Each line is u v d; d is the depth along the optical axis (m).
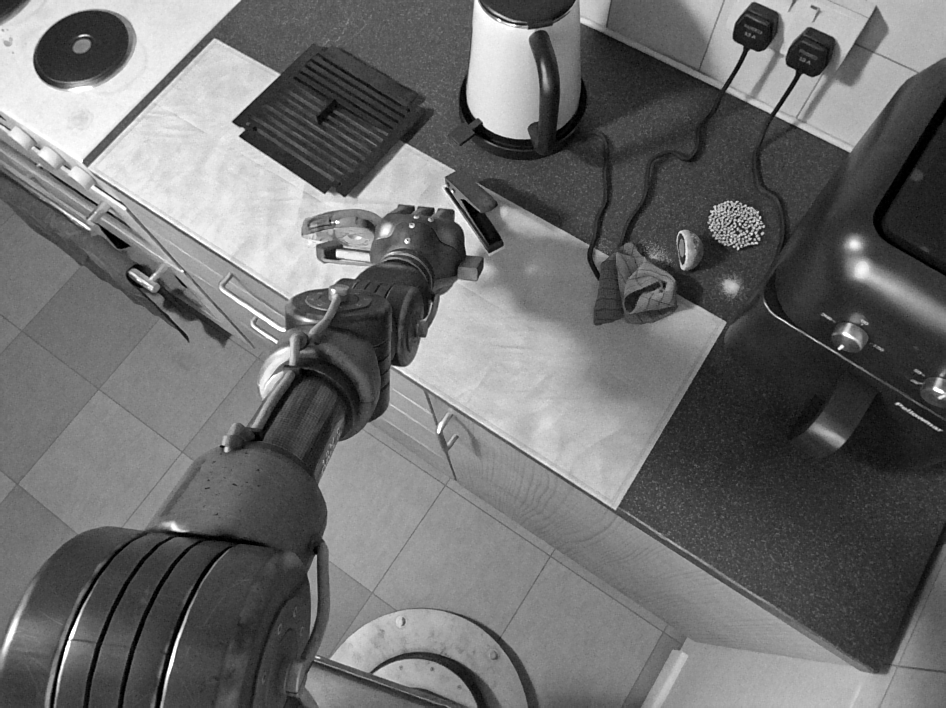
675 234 0.933
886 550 0.786
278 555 0.316
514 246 0.933
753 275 0.908
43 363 1.886
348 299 0.540
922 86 0.658
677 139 0.984
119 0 1.130
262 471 0.372
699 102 1.005
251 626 0.279
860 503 0.805
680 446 0.835
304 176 0.966
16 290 1.965
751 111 0.997
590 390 0.862
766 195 0.949
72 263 1.989
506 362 0.878
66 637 0.275
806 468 0.821
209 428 1.807
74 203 1.475
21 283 1.973
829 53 0.817
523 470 0.983
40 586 0.285
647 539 0.878
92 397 1.847
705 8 0.925
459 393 0.866
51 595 0.283
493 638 1.569
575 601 1.632
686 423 0.845
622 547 1.028
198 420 1.815
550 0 0.792
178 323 1.912
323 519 0.397
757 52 0.933
